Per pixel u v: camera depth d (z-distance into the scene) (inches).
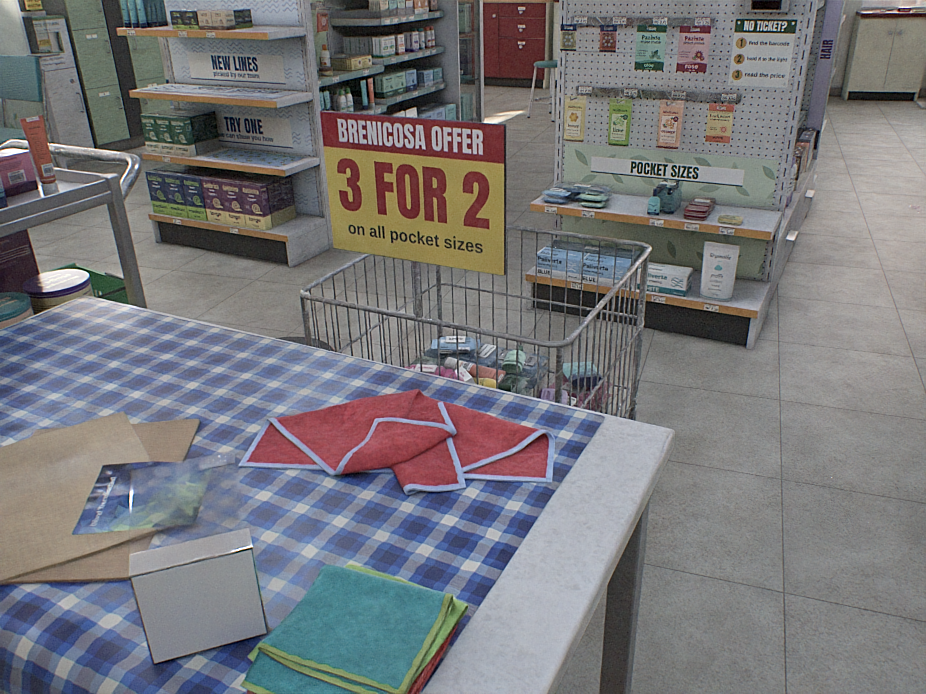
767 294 117.34
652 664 63.24
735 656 63.79
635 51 109.96
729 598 69.51
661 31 107.36
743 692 60.67
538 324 121.95
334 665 25.18
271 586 30.04
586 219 128.52
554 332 119.24
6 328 51.92
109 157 65.19
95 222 175.18
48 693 27.06
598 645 65.09
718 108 112.42
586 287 120.16
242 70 147.98
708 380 104.92
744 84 109.57
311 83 141.94
